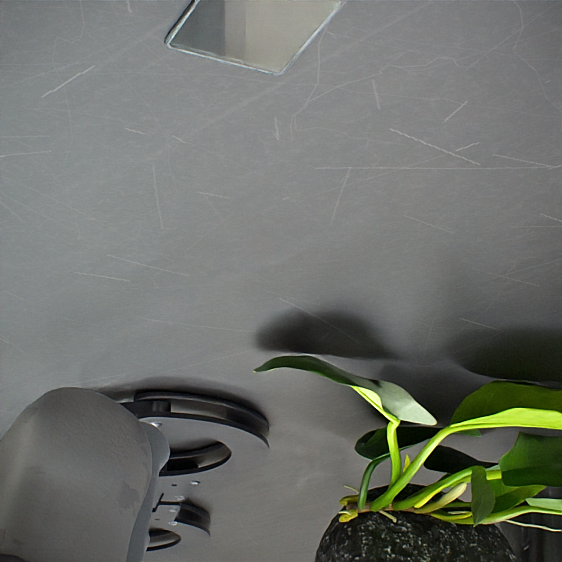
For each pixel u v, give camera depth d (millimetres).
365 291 361
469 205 315
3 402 440
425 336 394
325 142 285
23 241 326
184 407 439
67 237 325
